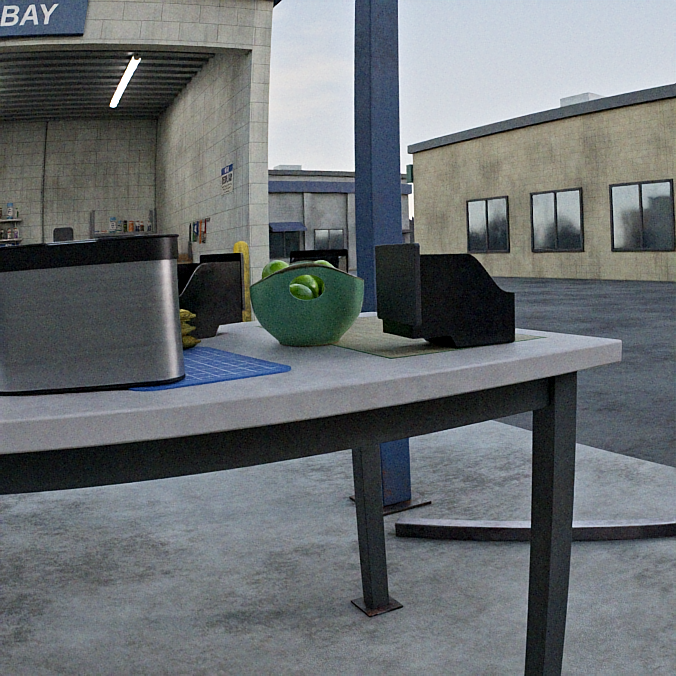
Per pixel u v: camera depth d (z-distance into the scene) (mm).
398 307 921
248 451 700
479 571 1730
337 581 1672
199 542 1875
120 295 648
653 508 2092
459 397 869
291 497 2339
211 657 1227
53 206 9170
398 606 1524
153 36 5343
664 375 4425
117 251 642
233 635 1339
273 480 2526
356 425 781
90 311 633
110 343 645
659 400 3693
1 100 7225
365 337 1097
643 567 1660
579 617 1427
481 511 2194
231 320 1173
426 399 773
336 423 765
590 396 3923
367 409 727
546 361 884
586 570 1685
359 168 2220
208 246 7359
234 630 1363
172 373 685
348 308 989
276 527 2045
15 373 591
